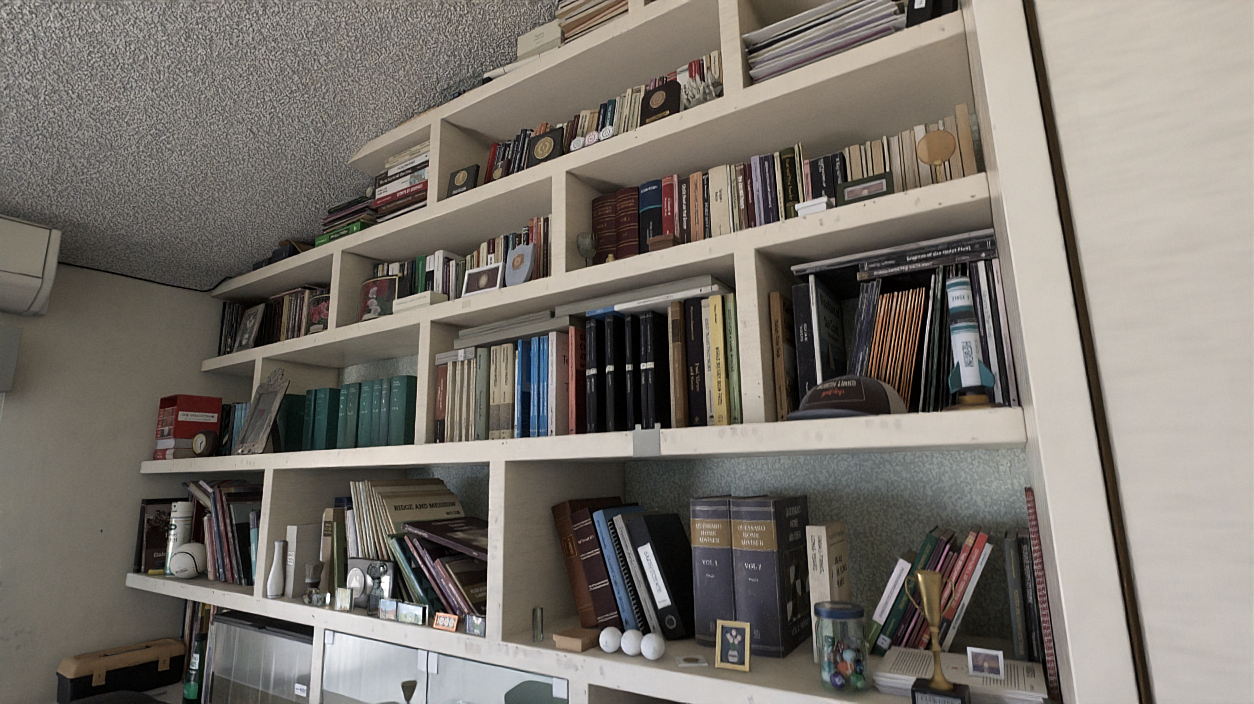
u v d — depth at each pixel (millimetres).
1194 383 397
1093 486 417
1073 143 454
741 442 980
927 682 812
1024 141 472
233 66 1636
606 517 1282
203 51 1571
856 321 1123
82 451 2077
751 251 1198
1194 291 404
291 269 2171
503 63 1877
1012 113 480
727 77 1290
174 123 1739
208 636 1848
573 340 1431
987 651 853
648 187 1483
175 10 1463
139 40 1502
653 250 1339
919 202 1041
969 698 797
